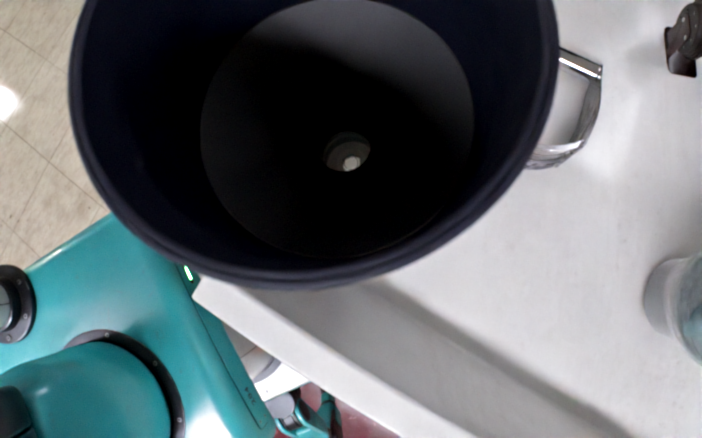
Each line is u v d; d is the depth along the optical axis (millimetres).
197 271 76
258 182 160
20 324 368
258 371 674
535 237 363
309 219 157
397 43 156
